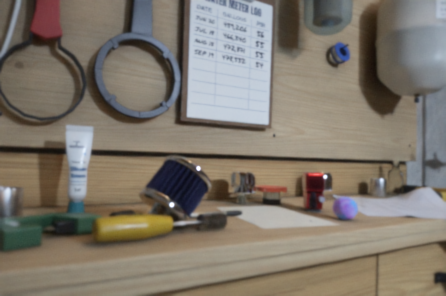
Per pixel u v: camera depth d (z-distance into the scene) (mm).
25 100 525
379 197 869
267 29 739
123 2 605
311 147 829
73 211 489
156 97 632
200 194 418
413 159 1045
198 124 675
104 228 322
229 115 687
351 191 926
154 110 602
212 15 671
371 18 957
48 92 542
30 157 543
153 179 411
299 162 834
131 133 607
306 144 821
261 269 362
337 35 884
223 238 371
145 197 406
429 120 1165
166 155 679
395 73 839
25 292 253
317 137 840
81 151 502
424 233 520
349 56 856
